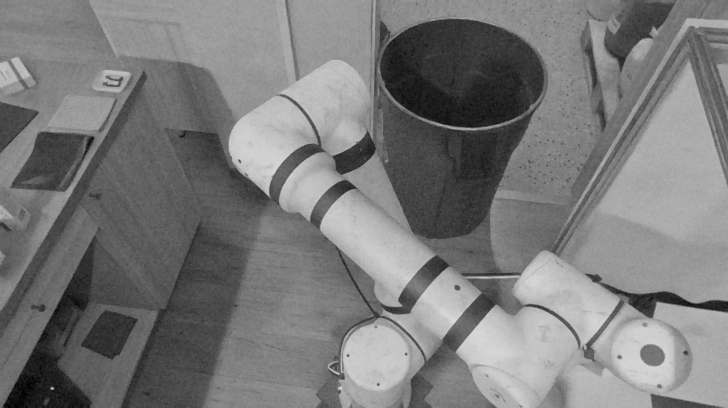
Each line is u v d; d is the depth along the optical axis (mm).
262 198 2472
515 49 1980
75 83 1585
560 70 3014
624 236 1214
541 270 788
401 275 773
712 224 1117
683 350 677
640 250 1249
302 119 898
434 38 2072
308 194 840
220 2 1731
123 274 1745
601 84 2730
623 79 2599
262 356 2023
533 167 2585
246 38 1838
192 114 2478
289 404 1917
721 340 1318
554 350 718
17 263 1219
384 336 1173
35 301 1291
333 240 840
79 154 1408
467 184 1798
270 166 853
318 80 938
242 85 2030
